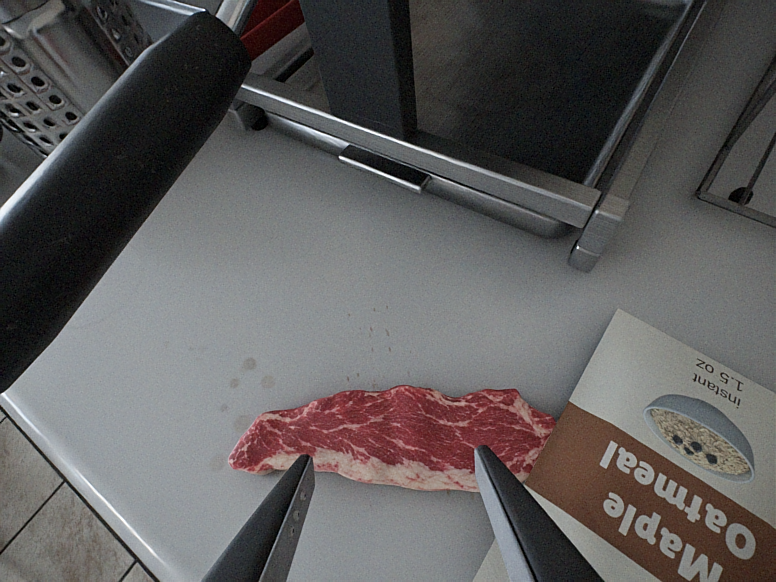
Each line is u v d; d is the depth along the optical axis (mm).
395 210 238
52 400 206
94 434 194
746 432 153
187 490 177
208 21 109
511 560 102
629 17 295
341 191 251
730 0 295
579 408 163
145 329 220
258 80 234
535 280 205
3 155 314
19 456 1147
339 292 216
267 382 196
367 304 210
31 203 94
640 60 271
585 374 169
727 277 193
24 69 207
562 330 191
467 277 211
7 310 92
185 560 164
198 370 204
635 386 162
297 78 287
